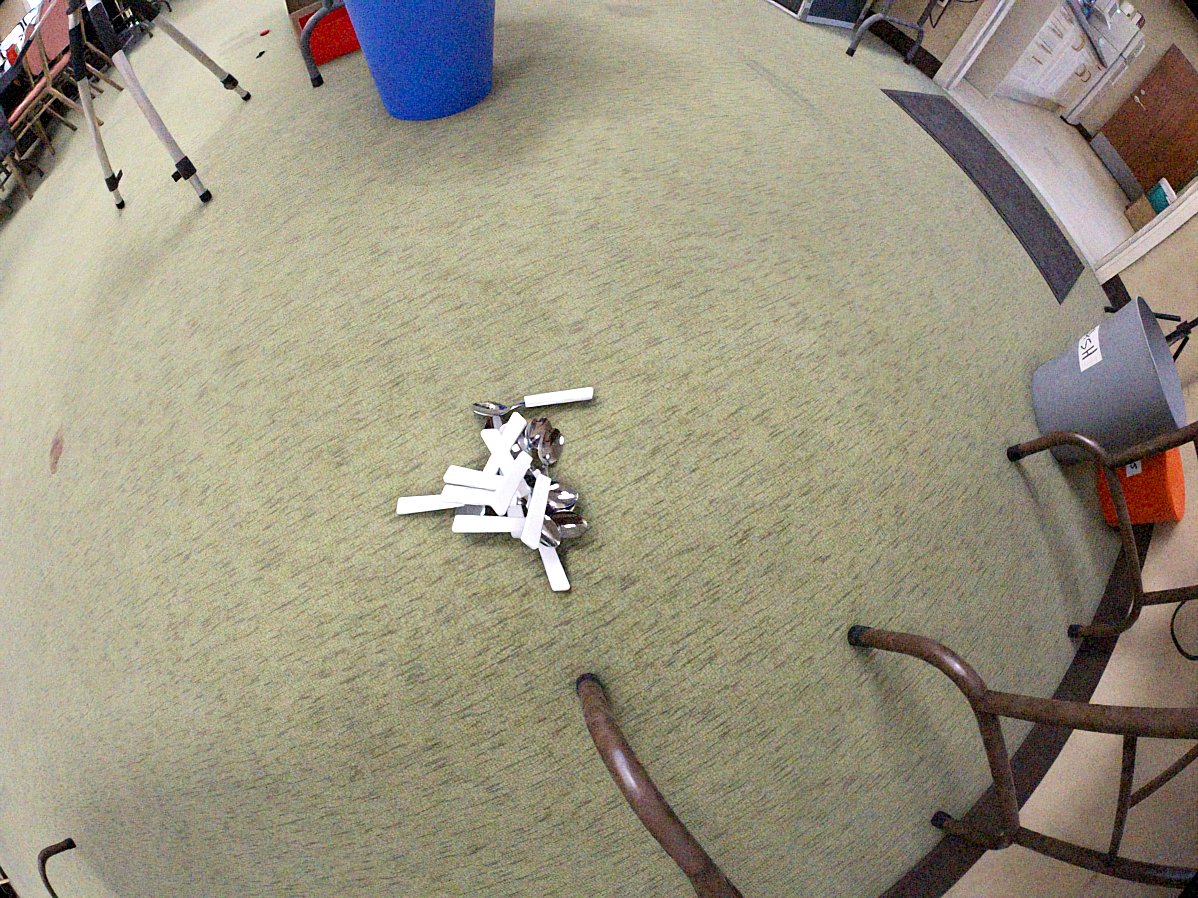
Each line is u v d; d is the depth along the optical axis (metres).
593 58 0.781
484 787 0.426
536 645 0.480
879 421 0.592
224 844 0.332
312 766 0.405
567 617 0.491
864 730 0.472
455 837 0.401
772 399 0.583
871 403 0.598
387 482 0.512
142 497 0.464
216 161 0.645
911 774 0.452
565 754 0.447
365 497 0.505
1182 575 0.326
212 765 0.375
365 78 0.728
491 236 0.615
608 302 0.599
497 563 0.500
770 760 0.458
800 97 0.819
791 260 0.653
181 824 0.323
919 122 0.890
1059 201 0.988
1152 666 0.285
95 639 0.385
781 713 0.476
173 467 0.483
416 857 0.385
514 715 0.455
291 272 0.578
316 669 0.443
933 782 0.447
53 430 0.458
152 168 0.642
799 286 0.640
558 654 0.479
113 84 0.742
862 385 0.604
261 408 0.520
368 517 0.499
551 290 0.597
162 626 0.421
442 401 0.544
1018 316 0.710
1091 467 0.635
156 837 0.294
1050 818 0.263
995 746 0.278
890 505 0.559
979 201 0.818
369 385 0.541
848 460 0.570
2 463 0.408
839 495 0.556
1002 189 0.867
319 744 0.416
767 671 0.490
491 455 0.514
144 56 0.930
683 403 0.570
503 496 0.450
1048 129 1.368
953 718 0.478
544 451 0.531
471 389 0.551
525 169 0.658
